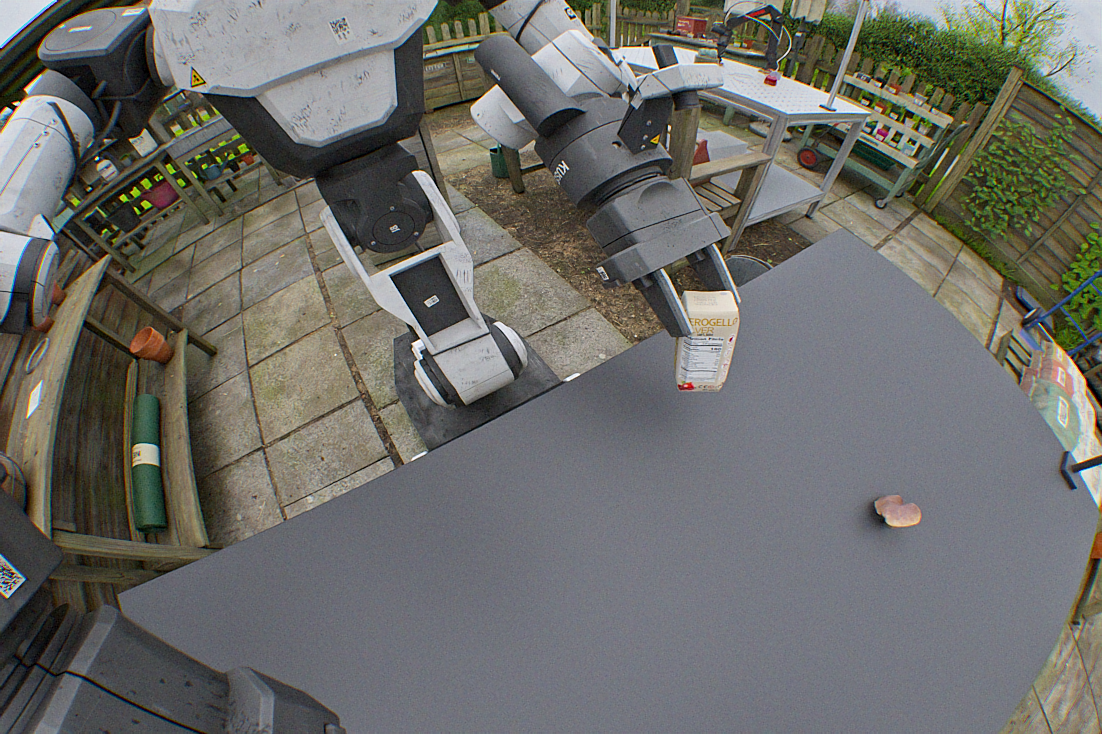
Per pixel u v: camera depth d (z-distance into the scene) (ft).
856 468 1.043
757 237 5.531
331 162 1.165
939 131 4.173
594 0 10.784
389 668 0.803
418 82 1.060
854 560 0.860
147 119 0.689
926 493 0.926
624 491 1.111
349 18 0.657
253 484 3.693
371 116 1.015
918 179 5.884
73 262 3.085
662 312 0.884
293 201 7.487
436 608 0.928
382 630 0.881
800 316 1.441
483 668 0.810
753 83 3.724
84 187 5.095
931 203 5.941
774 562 0.915
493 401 3.563
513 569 0.995
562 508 1.096
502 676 0.792
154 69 0.531
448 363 1.957
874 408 1.161
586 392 1.319
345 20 0.656
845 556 0.875
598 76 0.701
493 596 0.947
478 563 1.010
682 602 0.888
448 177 7.182
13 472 1.005
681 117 2.379
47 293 0.454
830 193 6.430
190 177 6.394
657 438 1.201
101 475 2.567
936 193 5.652
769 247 5.377
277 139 0.924
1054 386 2.080
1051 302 3.828
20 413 1.551
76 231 5.458
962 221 5.400
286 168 1.083
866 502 0.966
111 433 3.041
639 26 9.401
